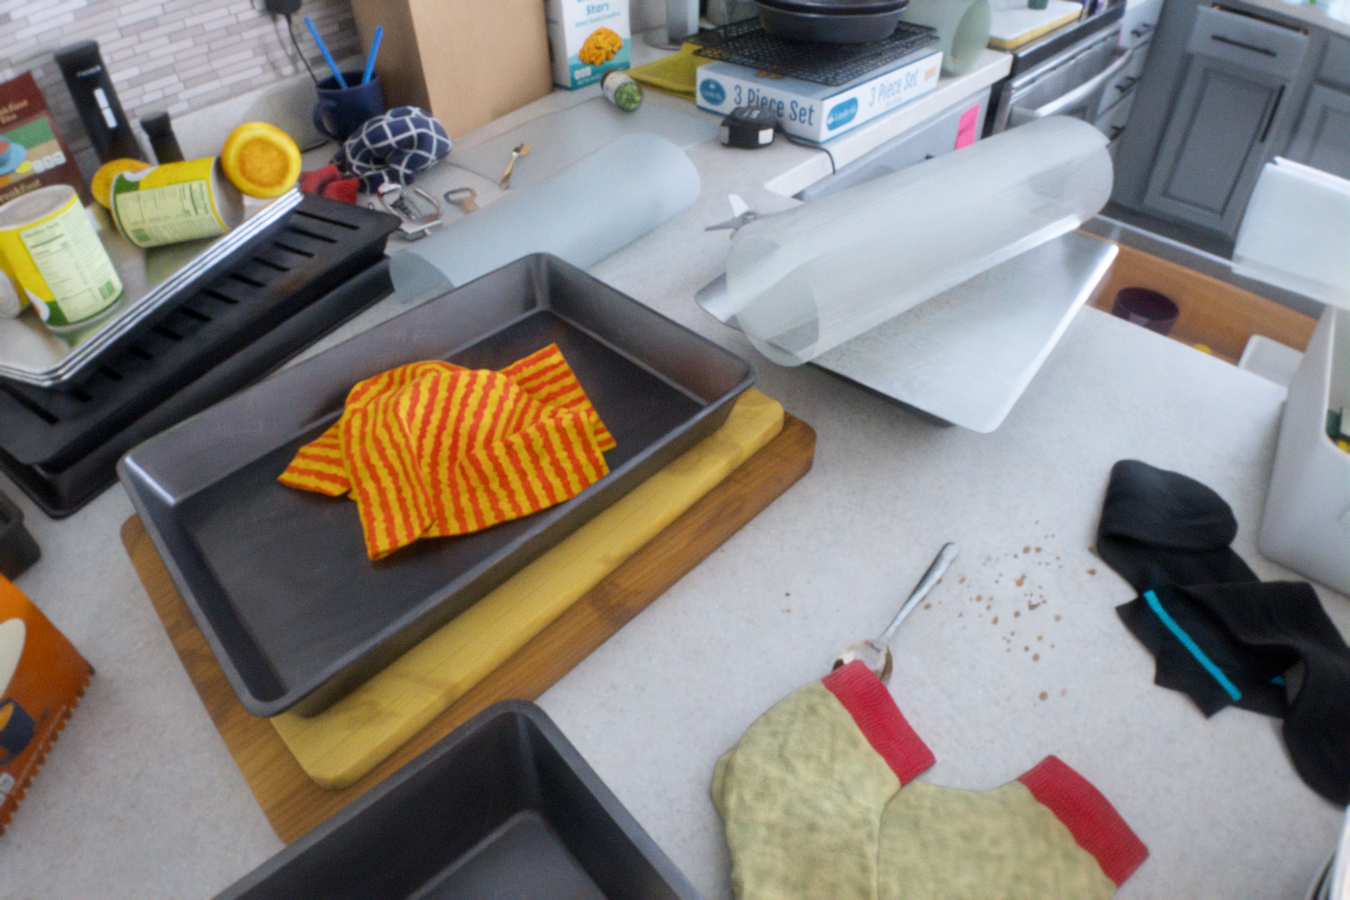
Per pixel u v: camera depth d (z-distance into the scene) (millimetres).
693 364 541
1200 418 590
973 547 503
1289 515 452
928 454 570
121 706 430
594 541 456
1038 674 432
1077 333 679
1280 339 860
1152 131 2404
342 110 977
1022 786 377
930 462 563
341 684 369
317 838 242
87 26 808
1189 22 2145
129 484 440
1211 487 534
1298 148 2093
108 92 784
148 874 358
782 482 532
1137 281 955
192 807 386
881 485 548
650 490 486
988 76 1286
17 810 377
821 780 380
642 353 577
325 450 500
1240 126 2186
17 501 561
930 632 457
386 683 390
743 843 357
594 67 1207
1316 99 1984
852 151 1044
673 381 561
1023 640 450
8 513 508
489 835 299
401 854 270
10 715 377
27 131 735
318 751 362
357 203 925
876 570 492
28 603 393
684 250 809
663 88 1185
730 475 516
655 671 444
